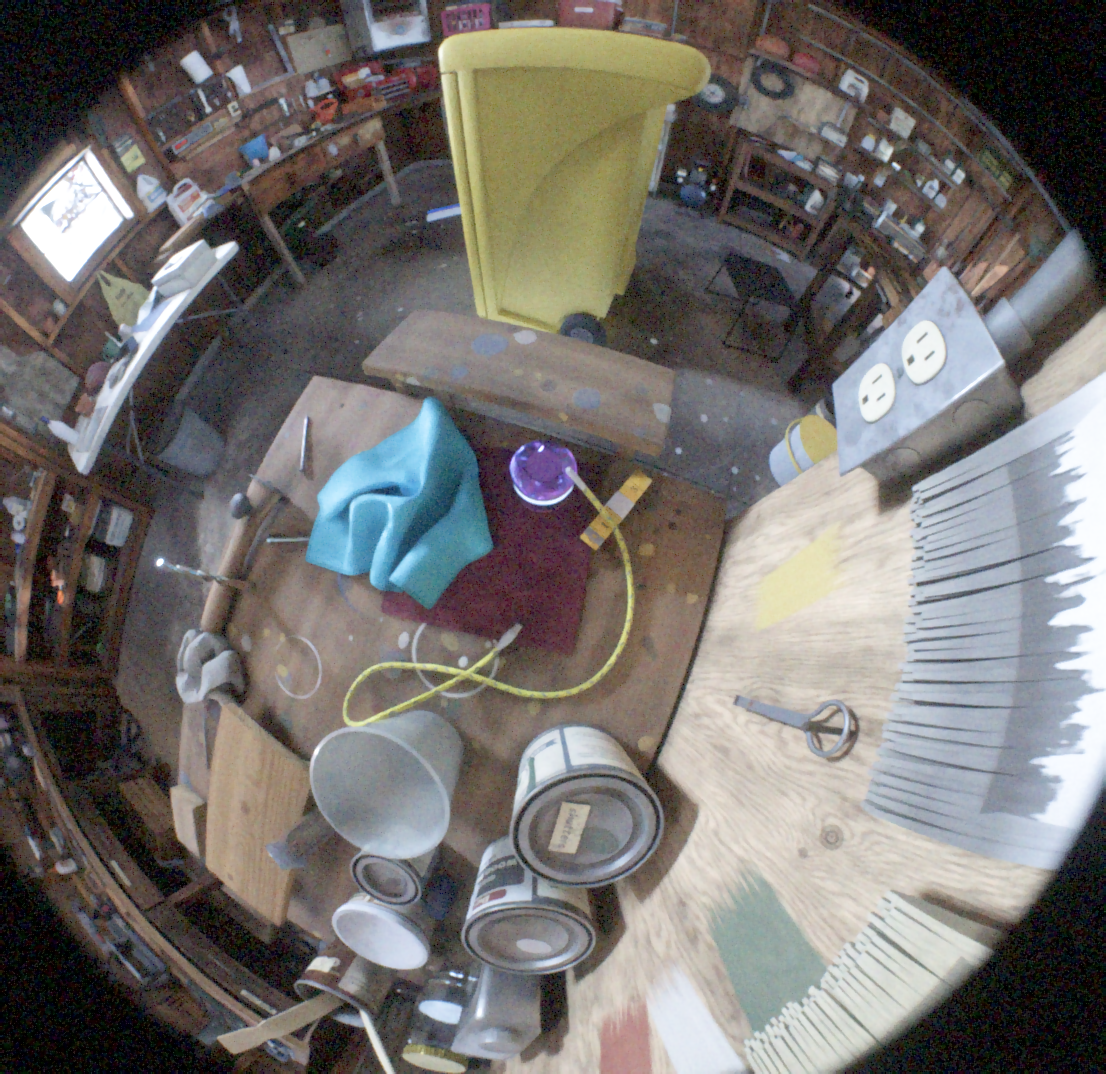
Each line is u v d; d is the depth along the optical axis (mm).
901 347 94
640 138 512
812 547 202
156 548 1253
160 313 748
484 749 314
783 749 154
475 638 343
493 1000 116
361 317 1559
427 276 1629
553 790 198
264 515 359
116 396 644
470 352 358
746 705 197
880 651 114
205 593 1194
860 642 131
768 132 1054
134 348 704
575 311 1266
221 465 1358
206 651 310
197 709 311
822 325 1233
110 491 950
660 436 321
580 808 198
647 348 1458
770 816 131
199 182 698
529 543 364
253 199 919
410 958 177
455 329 376
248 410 1436
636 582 355
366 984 137
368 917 194
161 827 569
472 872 273
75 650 899
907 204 836
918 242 935
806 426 1078
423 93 1197
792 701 168
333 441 402
